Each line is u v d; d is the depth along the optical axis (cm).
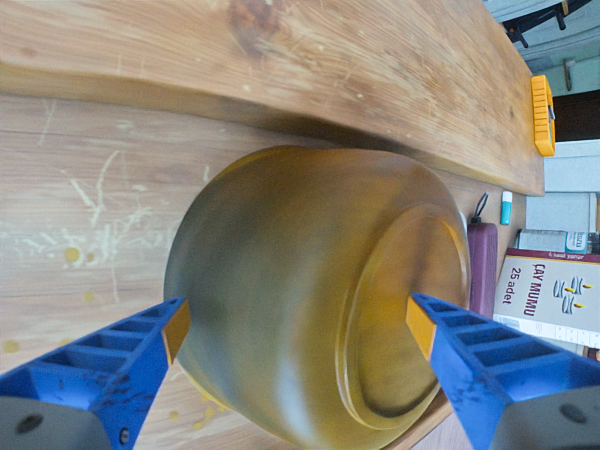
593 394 5.4
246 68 12.7
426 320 10.2
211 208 13.9
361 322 10.6
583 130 268.5
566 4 154.9
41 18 7.7
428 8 22.6
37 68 7.9
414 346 12.9
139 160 13.4
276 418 10.0
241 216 12.2
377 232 11.0
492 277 33.0
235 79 12.4
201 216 14.0
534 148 45.6
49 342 10.9
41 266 10.8
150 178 13.7
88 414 5.4
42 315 10.8
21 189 10.2
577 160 130.8
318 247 9.9
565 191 141.2
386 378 11.8
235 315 10.5
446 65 24.0
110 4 9.0
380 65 18.3
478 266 32.0
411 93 20.4
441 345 9.1
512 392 6.9
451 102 24.4
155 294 14.0
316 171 12.0
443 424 26.6
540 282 38.2
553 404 5.3
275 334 9.5
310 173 12.0
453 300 15.1
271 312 9.6
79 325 11.8
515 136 37.3
